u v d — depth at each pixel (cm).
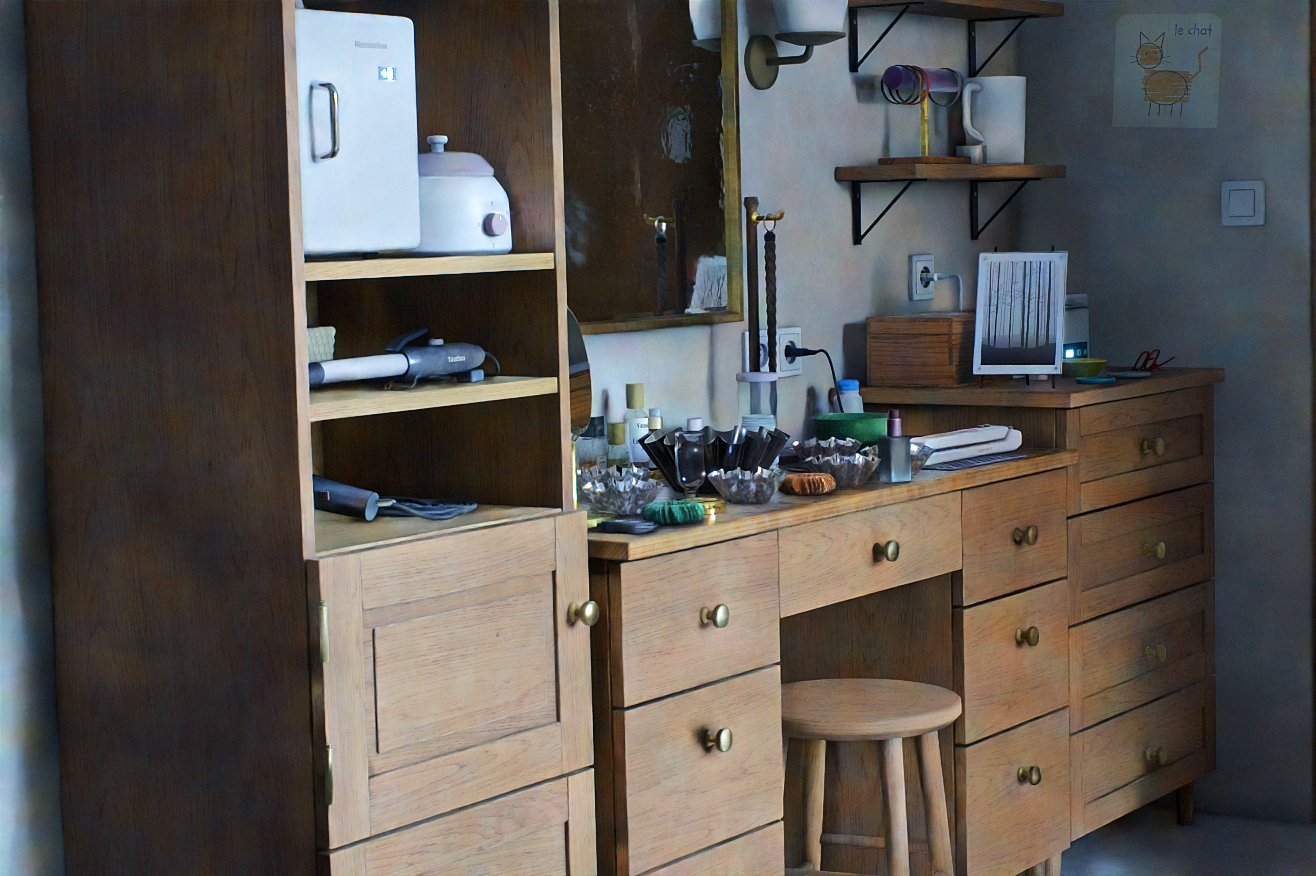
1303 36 453.1
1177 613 448.9
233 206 268.5
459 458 313.4
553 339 303.4
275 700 271.2
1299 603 462.7
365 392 284.1
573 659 303.5
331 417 270.6
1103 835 460.5
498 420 309.3
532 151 302.8
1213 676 463.9
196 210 271.7
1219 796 475.0
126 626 283.5
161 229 274.9
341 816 269.9
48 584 290.4
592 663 308.8
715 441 348.0
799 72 422.5
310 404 267.8
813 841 376.8
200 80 269.7
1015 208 488.3
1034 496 397.1
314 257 306.3
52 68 282.6
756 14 411.0
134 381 279.4
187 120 271.3
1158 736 445.2
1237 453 467.1
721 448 348.2
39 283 286.9
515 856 296.3
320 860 269.5
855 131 438.2
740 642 327.6
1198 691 457.8
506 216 296.6
